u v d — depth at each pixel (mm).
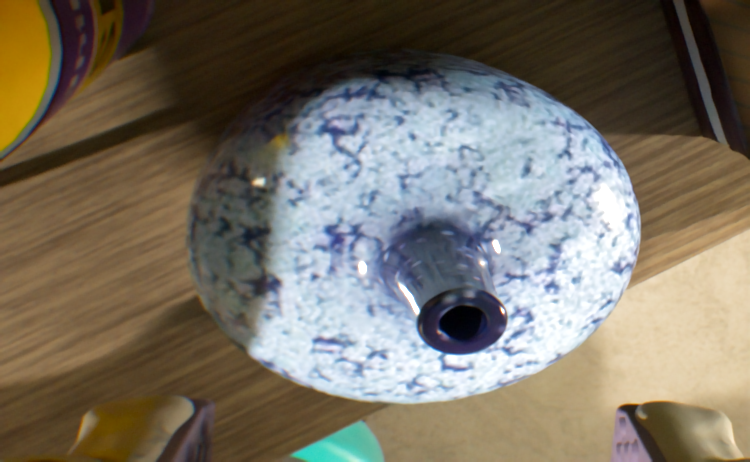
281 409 373
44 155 342
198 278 285
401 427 1287
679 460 147
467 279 244
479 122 284
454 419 1299
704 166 387
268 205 276
